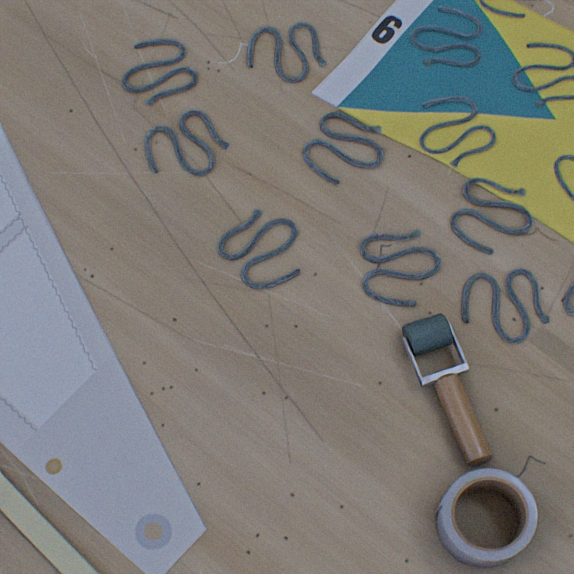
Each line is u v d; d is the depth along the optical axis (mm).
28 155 1263
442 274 1199
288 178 1246
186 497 1107
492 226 1221
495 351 1164
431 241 1214
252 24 1330
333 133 1262
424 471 1115
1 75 1307
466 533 1089
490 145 1255
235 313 1184
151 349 1169
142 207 1234
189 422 1137
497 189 1236
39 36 1329
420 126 1270
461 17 1331
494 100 1284
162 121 1278
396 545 1086
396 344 1168
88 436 1131
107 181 1248
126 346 1170
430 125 1271
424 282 1195
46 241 1219
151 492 1109
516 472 1113
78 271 1205
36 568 1080
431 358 1162
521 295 1188
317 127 1272
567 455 1119
